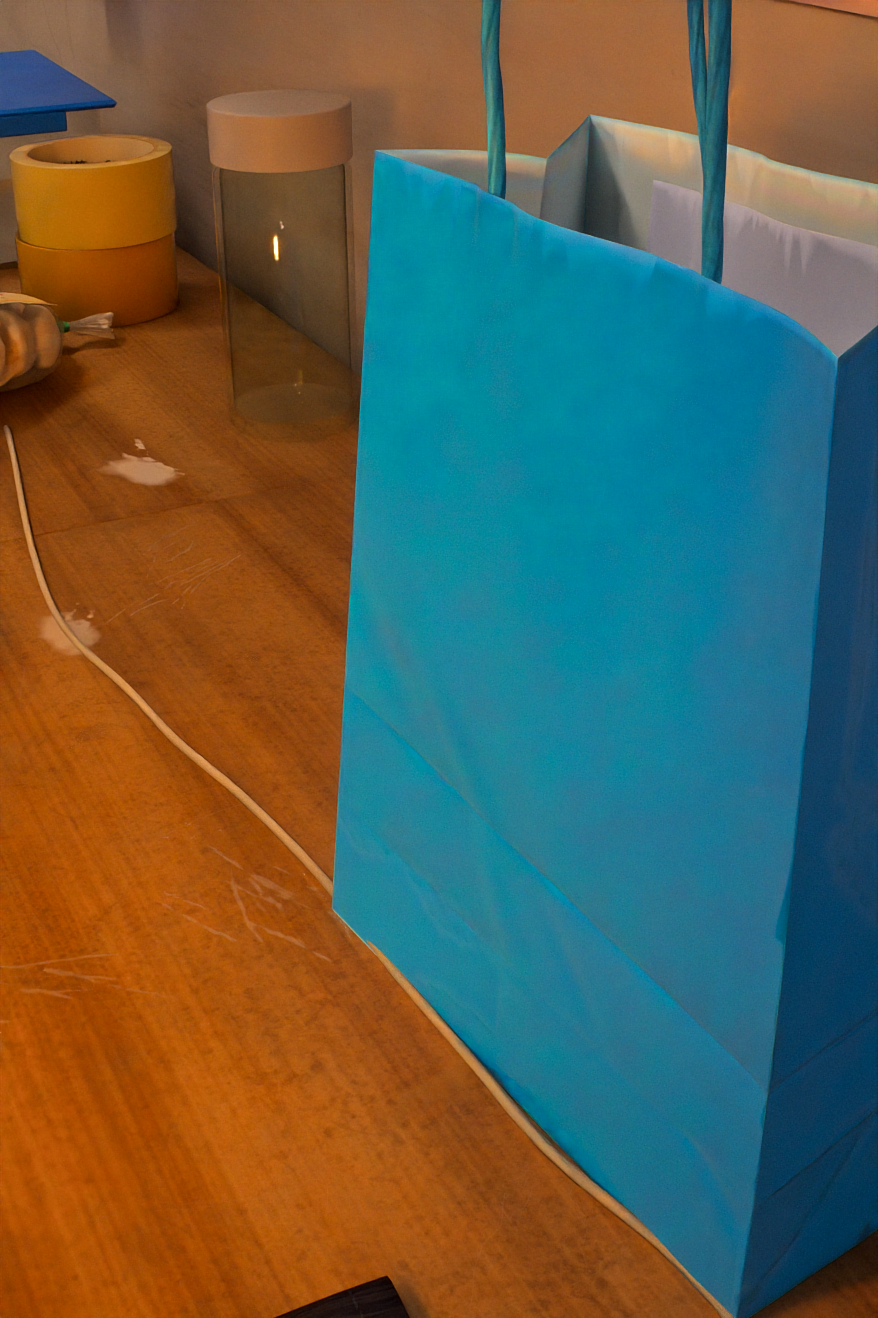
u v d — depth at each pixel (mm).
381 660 453
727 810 327
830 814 316
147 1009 467
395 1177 411
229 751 587
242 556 728
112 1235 395
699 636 325
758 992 331
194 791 565
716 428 310
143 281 1017
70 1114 431
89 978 479
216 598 692
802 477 284
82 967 483
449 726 423
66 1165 415
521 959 415
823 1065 349
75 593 698
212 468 817
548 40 718
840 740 311
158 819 550
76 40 1386
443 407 400
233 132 776
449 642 415
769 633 303
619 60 673
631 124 434
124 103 1301
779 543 295
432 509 412
